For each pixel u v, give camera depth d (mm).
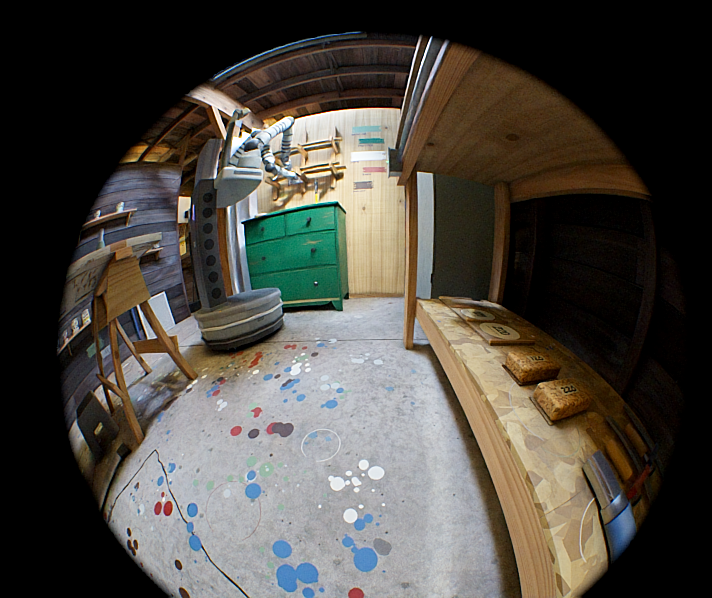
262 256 1302
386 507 332
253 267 1339
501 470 203
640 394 173
